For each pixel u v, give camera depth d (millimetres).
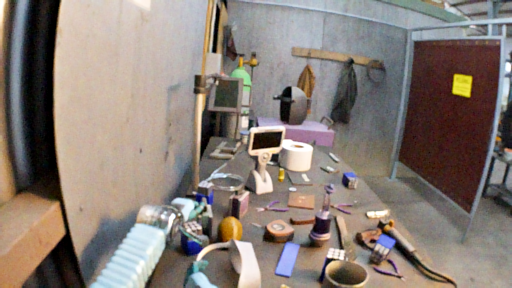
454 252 2037
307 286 648
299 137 2279
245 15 3445
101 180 541
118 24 547
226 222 796
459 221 2602
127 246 424
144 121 814
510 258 1743
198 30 1560
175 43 1083
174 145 1253
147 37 750
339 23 3496
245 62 2312
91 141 491
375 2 3436
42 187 423
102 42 489
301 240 860
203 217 811
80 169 450
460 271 1753
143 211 509
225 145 1797
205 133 3443
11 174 376
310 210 1062
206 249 697
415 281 638
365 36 3538
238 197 947
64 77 375
